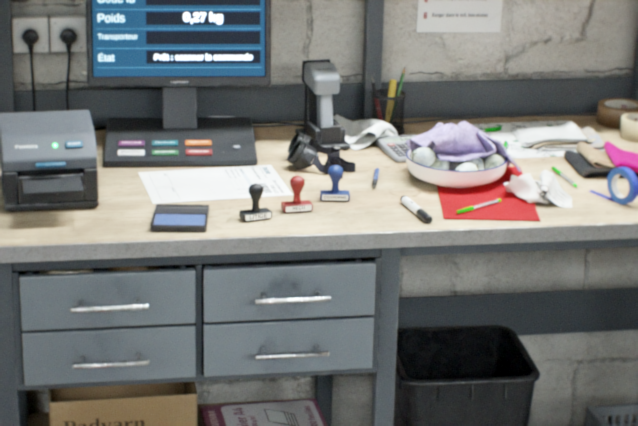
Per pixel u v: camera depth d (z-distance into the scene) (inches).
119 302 122.87
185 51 141.86
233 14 141.80
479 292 161.69
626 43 154.98
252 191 124.00
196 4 141.38
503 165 132.99
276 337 125.99
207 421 151.98
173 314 123.92
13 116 129.32
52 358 123.58
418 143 133.97
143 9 141.03
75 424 143.25
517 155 142.44
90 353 123.94
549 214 127.74
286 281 124.48
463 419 139.70
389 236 123.48
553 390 166.97
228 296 124.14
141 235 121.38
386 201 130.00
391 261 126.09
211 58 142.15
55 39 144.37
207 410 154.17
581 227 125.83
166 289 123.11
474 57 153.01
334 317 126.71
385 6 149.89
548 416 167.95
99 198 129.33
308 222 124.86
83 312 120.88
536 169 138.86
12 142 125.05
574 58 154.66
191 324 124.84
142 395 154.56
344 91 151.41
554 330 163.34
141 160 137.02
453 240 124.46
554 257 161.68
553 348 165.26
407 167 134.79
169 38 141.58
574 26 153.54
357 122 148.42
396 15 150.35
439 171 131.27
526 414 140.57
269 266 124.10
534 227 125.18
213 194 130.69
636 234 126.80
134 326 124.27
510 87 153.93
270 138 146.13
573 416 168.43
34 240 119.92
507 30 152.60
